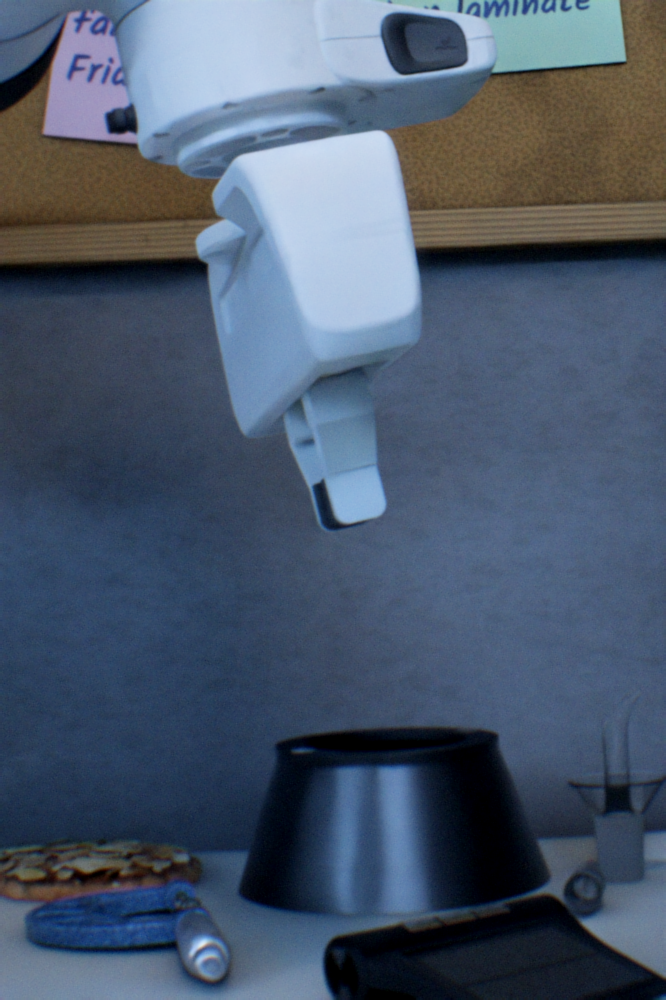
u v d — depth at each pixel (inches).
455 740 35.38
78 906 31.15
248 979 27.07
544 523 39.61
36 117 39.96
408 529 39.46
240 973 27.45
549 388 40.06
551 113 40.50
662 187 40.37
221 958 26.39
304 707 38.77
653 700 39.13
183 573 39.08
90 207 39.72
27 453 39.31
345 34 27.67
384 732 35.93
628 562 39.57
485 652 39.13
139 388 39.64
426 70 28.07
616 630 39.33
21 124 39.92
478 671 39.06
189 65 27.06
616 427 40.00
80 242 39.36
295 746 34.07
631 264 40.56
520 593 39.36
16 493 39.17
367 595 39.20
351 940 25.19
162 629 38.88
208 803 38.35
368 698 38.86
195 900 29.33
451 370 40.02
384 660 39.00
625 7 40.94
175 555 39.13
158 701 38.64
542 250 40.51
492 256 40.44
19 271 39.90
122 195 39.79
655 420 40.06
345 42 27.63
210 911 31.93
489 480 39.70
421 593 39.26
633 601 39.44
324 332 24.03
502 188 40.20
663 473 39.89
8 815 38.09
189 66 27.06
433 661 39.05
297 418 28.22
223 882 34.50
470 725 38.88
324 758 32.76
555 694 39.06
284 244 24.25
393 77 27.86
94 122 39.89
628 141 40.49
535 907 27.17
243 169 24.83
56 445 39.37
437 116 30.30
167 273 40.05
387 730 36.07
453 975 24.80
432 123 40.35
